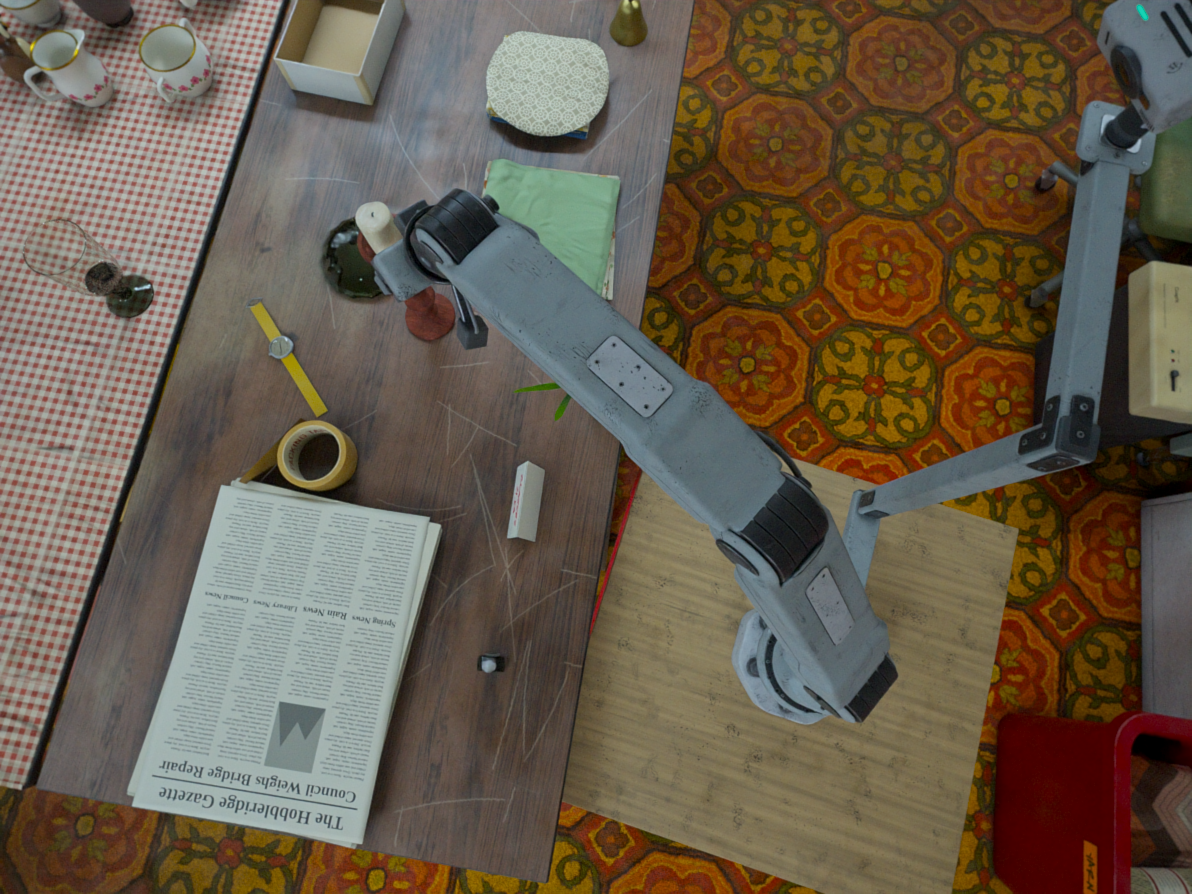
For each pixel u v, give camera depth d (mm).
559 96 1081
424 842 875
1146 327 1409
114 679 914
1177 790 1342
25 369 1008
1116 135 590
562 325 507
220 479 975
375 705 887
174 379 1007
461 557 955
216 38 1138
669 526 1024
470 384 1010
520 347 536
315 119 1106
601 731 960
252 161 1088
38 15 1100
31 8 1085
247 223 1064
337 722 882
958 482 686
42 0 1088
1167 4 466
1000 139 1962
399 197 1077
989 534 1027
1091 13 2062
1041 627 1663
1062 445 537
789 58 2015
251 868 1528
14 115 1102
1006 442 615
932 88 1997
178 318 1030
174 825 1546
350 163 1089
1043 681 1635
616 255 1059
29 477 973
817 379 1796
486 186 1063
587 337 506
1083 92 2000
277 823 854
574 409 1004
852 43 2029
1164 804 1333
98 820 1546
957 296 1853
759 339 1819
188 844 1537
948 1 2066
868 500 905
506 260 515
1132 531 1717
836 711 740
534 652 928
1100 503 1732
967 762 956
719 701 970
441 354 1020
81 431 988
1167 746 1458
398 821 880
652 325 1825
